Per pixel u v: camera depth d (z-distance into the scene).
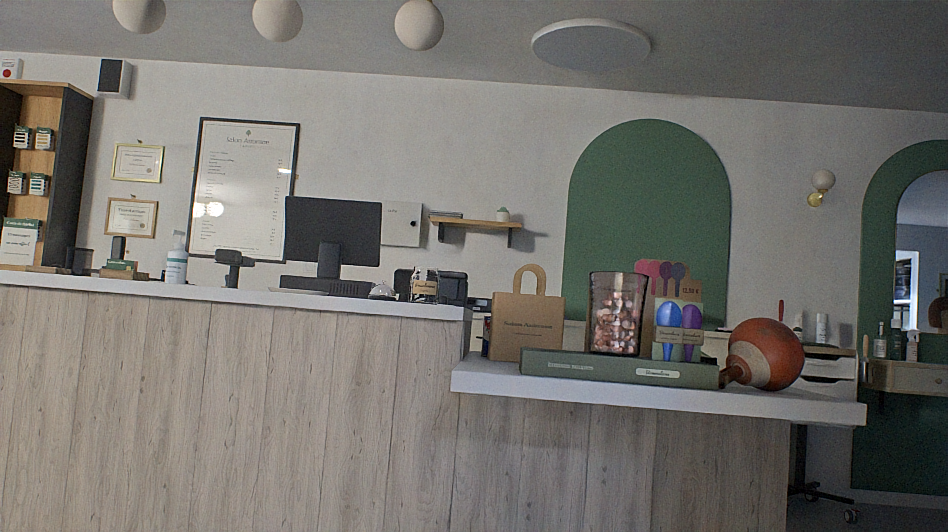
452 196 4.095
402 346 1.990
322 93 4.173
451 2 3.134
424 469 1.961
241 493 1.974
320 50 3.853
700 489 1.929
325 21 3.453
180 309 2.022
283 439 1.982
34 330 2.033
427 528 1.948
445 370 1.980
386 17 3.350
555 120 4.108
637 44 3.344
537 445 1.955
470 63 3.870
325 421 1.981
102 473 1.993
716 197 4.019
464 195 4.093
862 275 3.954
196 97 4.199
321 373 1.993
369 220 2.447
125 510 1.982
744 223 4.021
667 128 4.060
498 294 2.128
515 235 4.064
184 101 4.200
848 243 3.990
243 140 4.157
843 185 4.017
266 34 2.362
